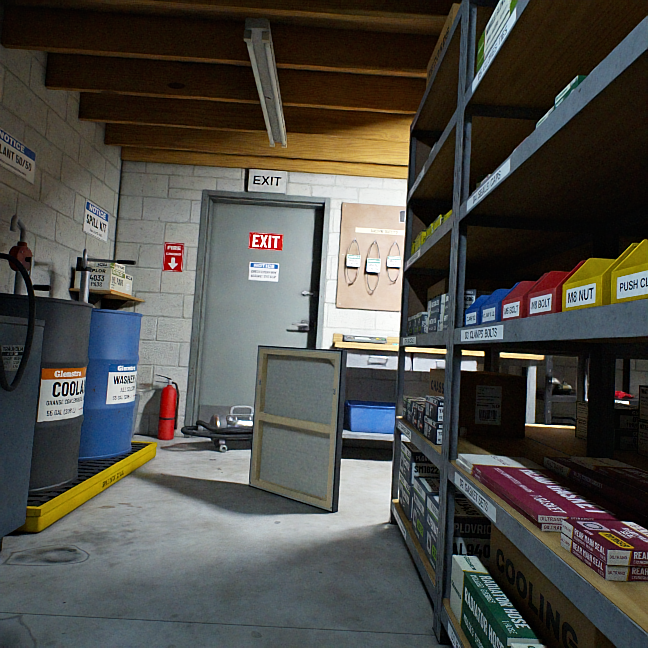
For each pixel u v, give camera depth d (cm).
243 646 126.6
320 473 246.3
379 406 391.0
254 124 335.5
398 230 407.3
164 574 162.9
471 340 121.6
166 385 398.7
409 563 183.2
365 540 203.0
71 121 326.0
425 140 239.1
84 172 347.3
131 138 374.6
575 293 77.3
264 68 251.4
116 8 251.3
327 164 407.7
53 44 252.9
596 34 111.2
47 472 210.8
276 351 266.5
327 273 406.6
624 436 171.2
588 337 68.8
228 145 375.7
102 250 382.7
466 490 118.2
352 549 193.0
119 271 351.0
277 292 420.7
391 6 215.1
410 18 215.0
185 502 237.1
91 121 353.0
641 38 60.9
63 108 315.3
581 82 75.2
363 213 407.6
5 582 151.5
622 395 372.7
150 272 403.8
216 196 410.0
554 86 133.0
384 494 271.0
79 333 224.8
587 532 72.4
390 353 344.8
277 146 376.4
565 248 166.3
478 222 142.8
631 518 85.6
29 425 181.5
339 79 296.6
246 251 422.2
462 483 121.7
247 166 406.4
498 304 111.3
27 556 169.7
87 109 333.9
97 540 186.8
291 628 136.0
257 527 210.2
